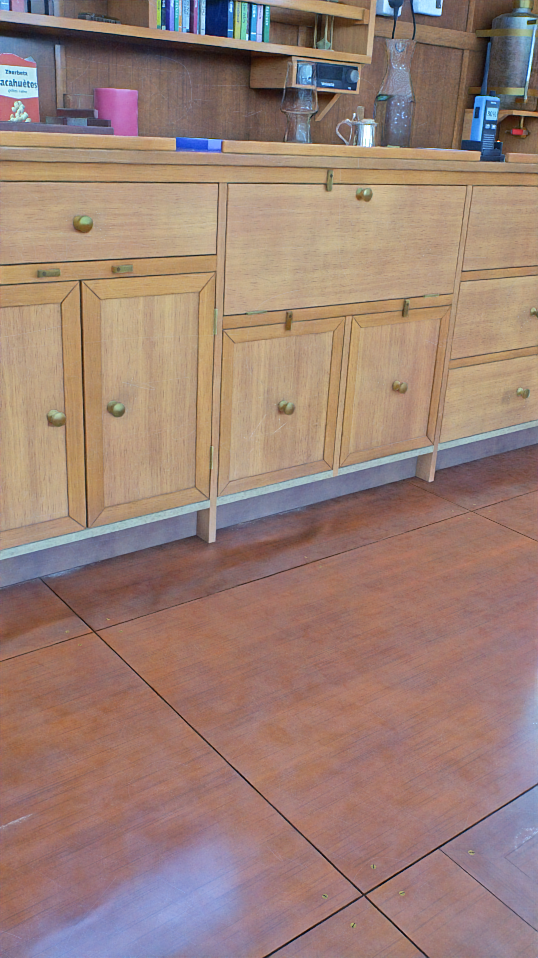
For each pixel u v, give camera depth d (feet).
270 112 7.139
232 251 5.549
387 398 6.913
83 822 3.711
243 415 6.068
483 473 7.840
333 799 3.917
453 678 4.844
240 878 3.478
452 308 7.014
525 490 7.510
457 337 7.168
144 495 5.777
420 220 6.470
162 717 4.395
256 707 4.511
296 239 5.827
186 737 4.261
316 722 4.422
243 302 5.733
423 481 7.582
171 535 6.226
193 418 5.813
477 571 6.057
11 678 4.631
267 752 4.190
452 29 8.027
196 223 5.322
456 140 8.506
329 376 6.445
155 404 5.592
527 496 7.386
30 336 4.925
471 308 7.155
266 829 3.729
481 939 3.268
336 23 7.012
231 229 5.489
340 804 3.890
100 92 5.154
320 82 6.686
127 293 5.193
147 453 5.680
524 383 7.954
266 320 5.901
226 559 6.030
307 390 6.359
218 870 3.509
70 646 4.941
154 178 5.052
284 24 6.948
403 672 4.873
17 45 5.783
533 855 3.668
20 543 5.310
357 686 4.727
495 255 7.119
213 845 3.630
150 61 6.377
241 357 5.890
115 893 3.378
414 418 7.194
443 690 4.734
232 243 5.529
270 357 6.044
